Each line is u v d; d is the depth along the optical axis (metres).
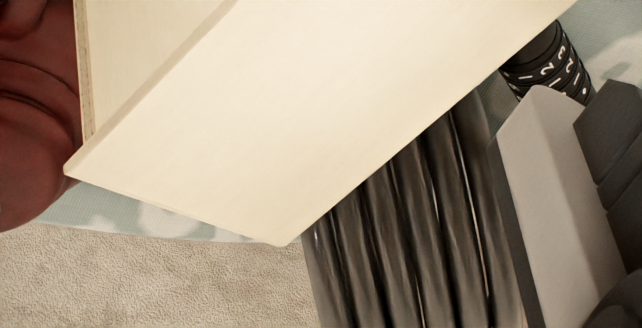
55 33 0.418
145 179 0.312
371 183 0.450
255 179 0.318
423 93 0.304
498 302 0.461
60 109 0.431
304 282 0.675
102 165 0.306
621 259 0.105
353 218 0.449
